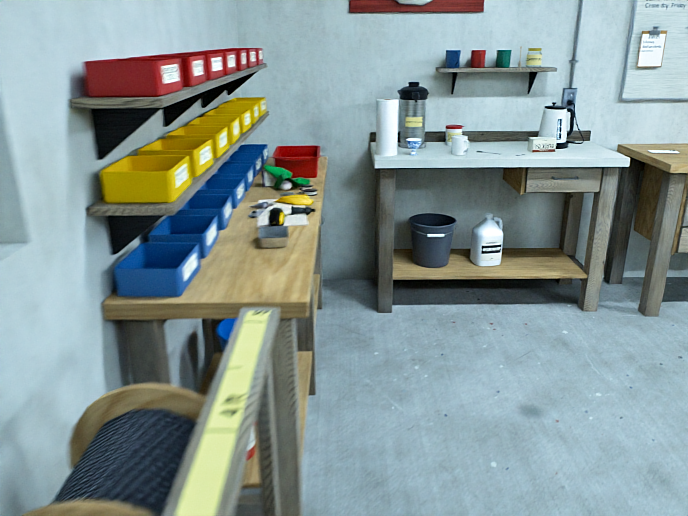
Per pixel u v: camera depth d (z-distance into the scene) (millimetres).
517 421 2422
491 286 3733
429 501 2007
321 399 2577
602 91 3459
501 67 3292
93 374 1411
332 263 3822
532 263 3489
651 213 3429
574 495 2030
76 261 1326
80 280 1345
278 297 1477
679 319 3284
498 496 2027
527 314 3354
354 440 2313
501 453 2236
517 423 2409
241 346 952
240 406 797
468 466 2170
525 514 1950
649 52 3349
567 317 3315
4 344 1043
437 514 1952
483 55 3270
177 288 1472
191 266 1568
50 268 1208
